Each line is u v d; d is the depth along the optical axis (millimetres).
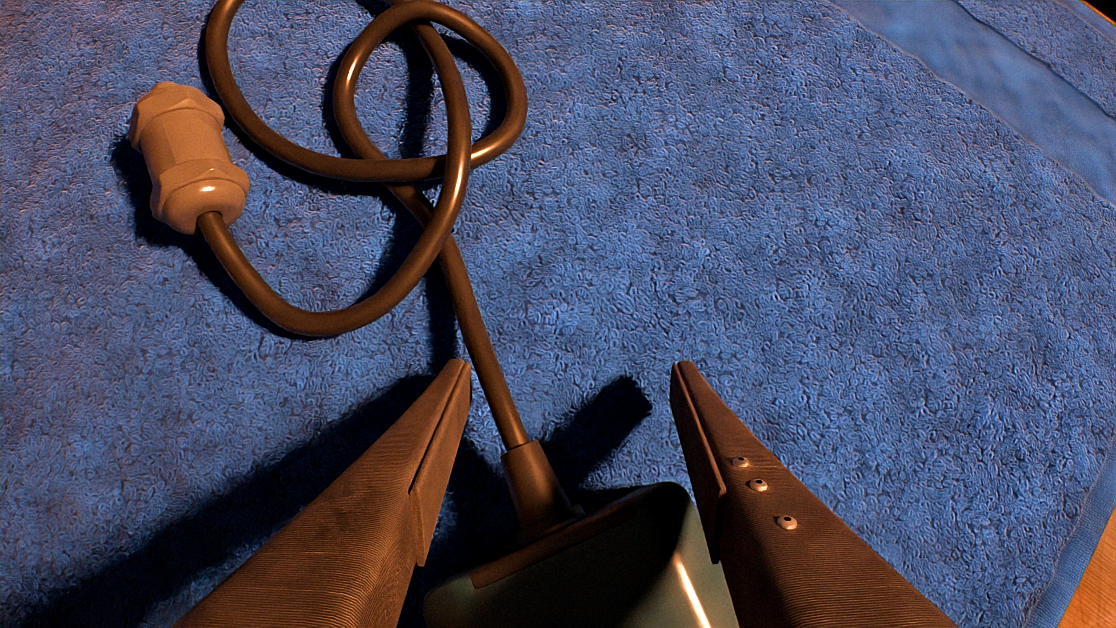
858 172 173
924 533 146
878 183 172
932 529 146
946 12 192
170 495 135
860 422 153
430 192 161
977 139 179
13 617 124
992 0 196
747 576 81
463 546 137
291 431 141
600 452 146
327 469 140
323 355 147
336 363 147
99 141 158
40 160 155
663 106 174
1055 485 152
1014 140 180
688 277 160
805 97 178
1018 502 150
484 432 145
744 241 164
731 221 165
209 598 67
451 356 149
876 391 155
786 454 149
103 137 159
